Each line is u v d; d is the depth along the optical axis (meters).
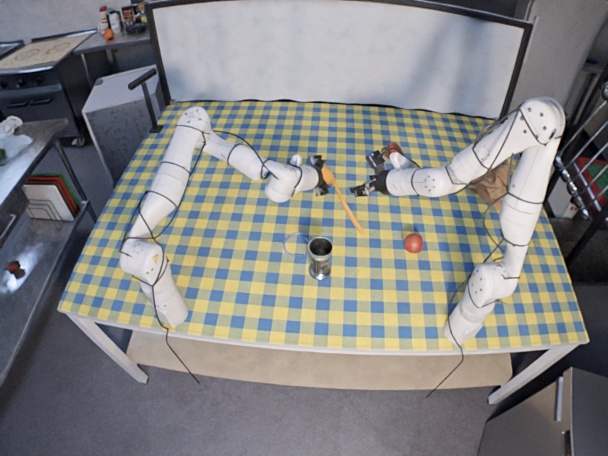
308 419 1.640
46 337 1.858
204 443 1.544
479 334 1.059
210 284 1.197
